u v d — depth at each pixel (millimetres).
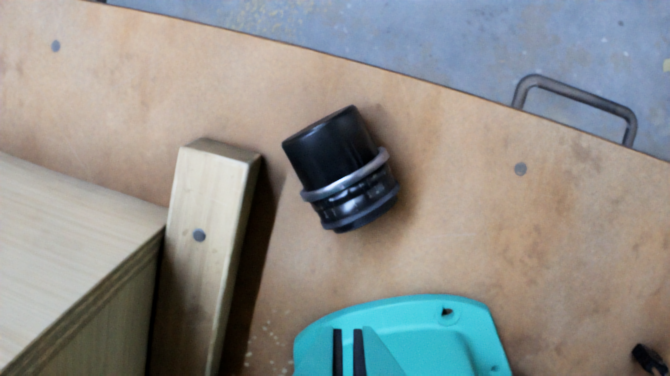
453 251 369
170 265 341
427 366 334
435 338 359
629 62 1171
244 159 333
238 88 351
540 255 367
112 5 351
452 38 1183
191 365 357
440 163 356
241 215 338
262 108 354
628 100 1191
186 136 360
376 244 371
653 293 370
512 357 386
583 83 1189
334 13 1183
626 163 350
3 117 363
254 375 399
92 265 264
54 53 350
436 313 371
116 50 349
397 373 99
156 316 350
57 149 367
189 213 332
